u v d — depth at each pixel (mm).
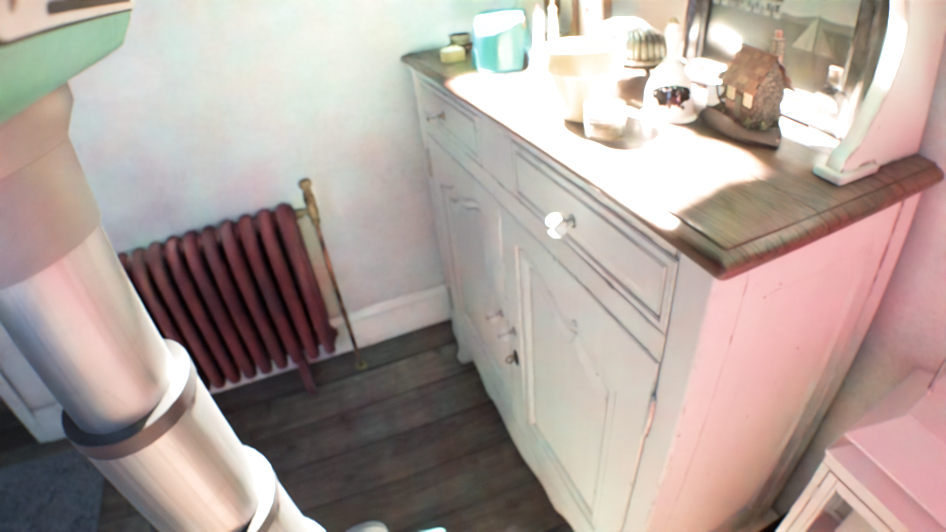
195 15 1096
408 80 1410
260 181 1390
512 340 1049
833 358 662
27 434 1497
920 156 511
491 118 745
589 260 628
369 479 1350
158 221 1319
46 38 160
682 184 483
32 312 248
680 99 609
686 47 773
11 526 1159
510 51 886
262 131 1321
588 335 694
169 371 352
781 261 456
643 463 636
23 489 1285
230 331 1386
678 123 621
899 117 460
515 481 1312
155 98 1156
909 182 466
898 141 483
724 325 462
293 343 1492
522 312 949
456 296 1449
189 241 1248
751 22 656
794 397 685
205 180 1322
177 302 1278
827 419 805
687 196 462
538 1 1159
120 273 310
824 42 555
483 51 894
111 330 294
